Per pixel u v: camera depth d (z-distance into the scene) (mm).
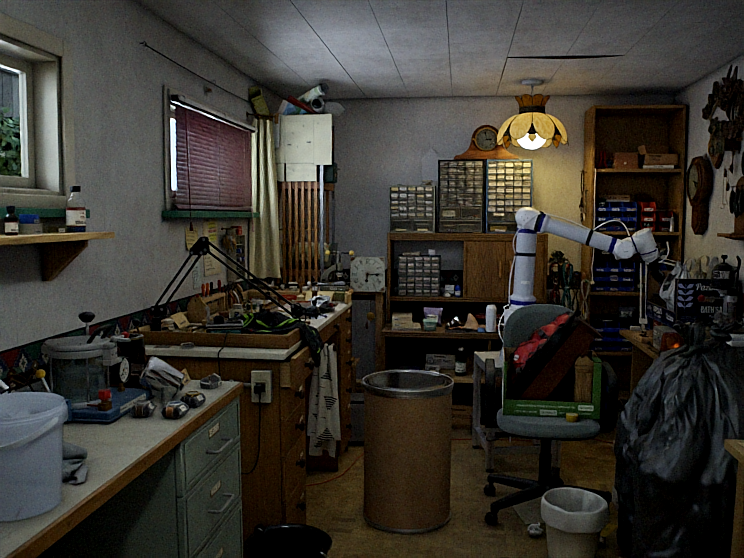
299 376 2555
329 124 4188
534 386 3159
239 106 3927
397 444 2972
